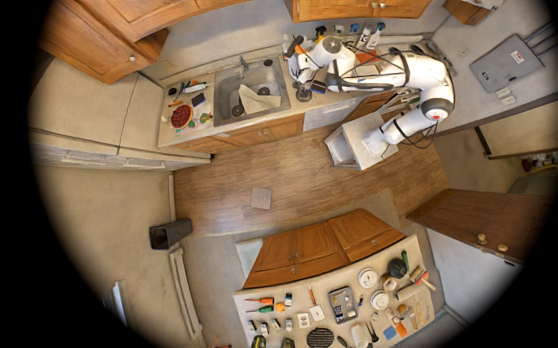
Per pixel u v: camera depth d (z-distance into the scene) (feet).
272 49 3.525
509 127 4.015
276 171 5.332
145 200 3.416
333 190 5.045
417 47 4.082
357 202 4.837
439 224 3.091
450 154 5.431
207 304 3.042
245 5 2.294
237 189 5.017
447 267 2.930
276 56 3.758
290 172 5.323
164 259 3.078
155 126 2.846
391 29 3.753
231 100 3.907
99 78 1.439
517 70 1.816
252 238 4.300
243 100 3.809
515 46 1.726
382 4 1.854
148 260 2.564
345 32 3.602
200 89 3.280
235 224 4.480
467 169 5.062
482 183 4.686
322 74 3.508
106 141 1.577
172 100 3.223
